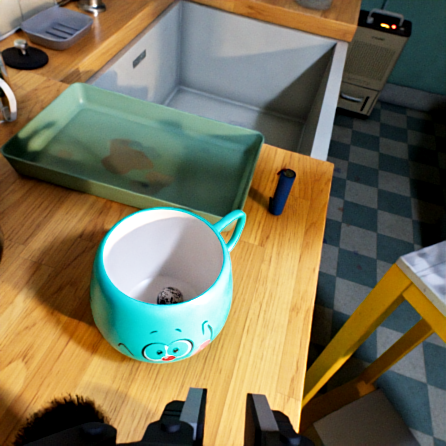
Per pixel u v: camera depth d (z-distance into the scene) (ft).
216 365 1.180
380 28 6.822
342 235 5.754
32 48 2.206
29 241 1.389
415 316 4.982
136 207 1.544
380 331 4.765
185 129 1.912
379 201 6.377
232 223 1.466
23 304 1.231
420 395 4.319
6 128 1.774
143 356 0.992
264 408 0.401
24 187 1.555
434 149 7.588
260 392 1.147
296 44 3.344
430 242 5.898
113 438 0.298
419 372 4.491
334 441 3.108
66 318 1.217
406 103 8.489
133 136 1.848
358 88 7.596
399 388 4.333
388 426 3.244
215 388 1.136
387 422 3.264
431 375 4.490
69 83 2.189
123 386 1.107
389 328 4.811
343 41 3.264
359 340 2.054
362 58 7.209
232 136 1.877
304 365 1.221
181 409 0.415
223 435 1.060
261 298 1.359
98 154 1.727
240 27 3.379
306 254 1.522
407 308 5.046
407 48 7.817
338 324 4.744
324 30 3.250
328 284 5.122
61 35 2.347
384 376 4.396
